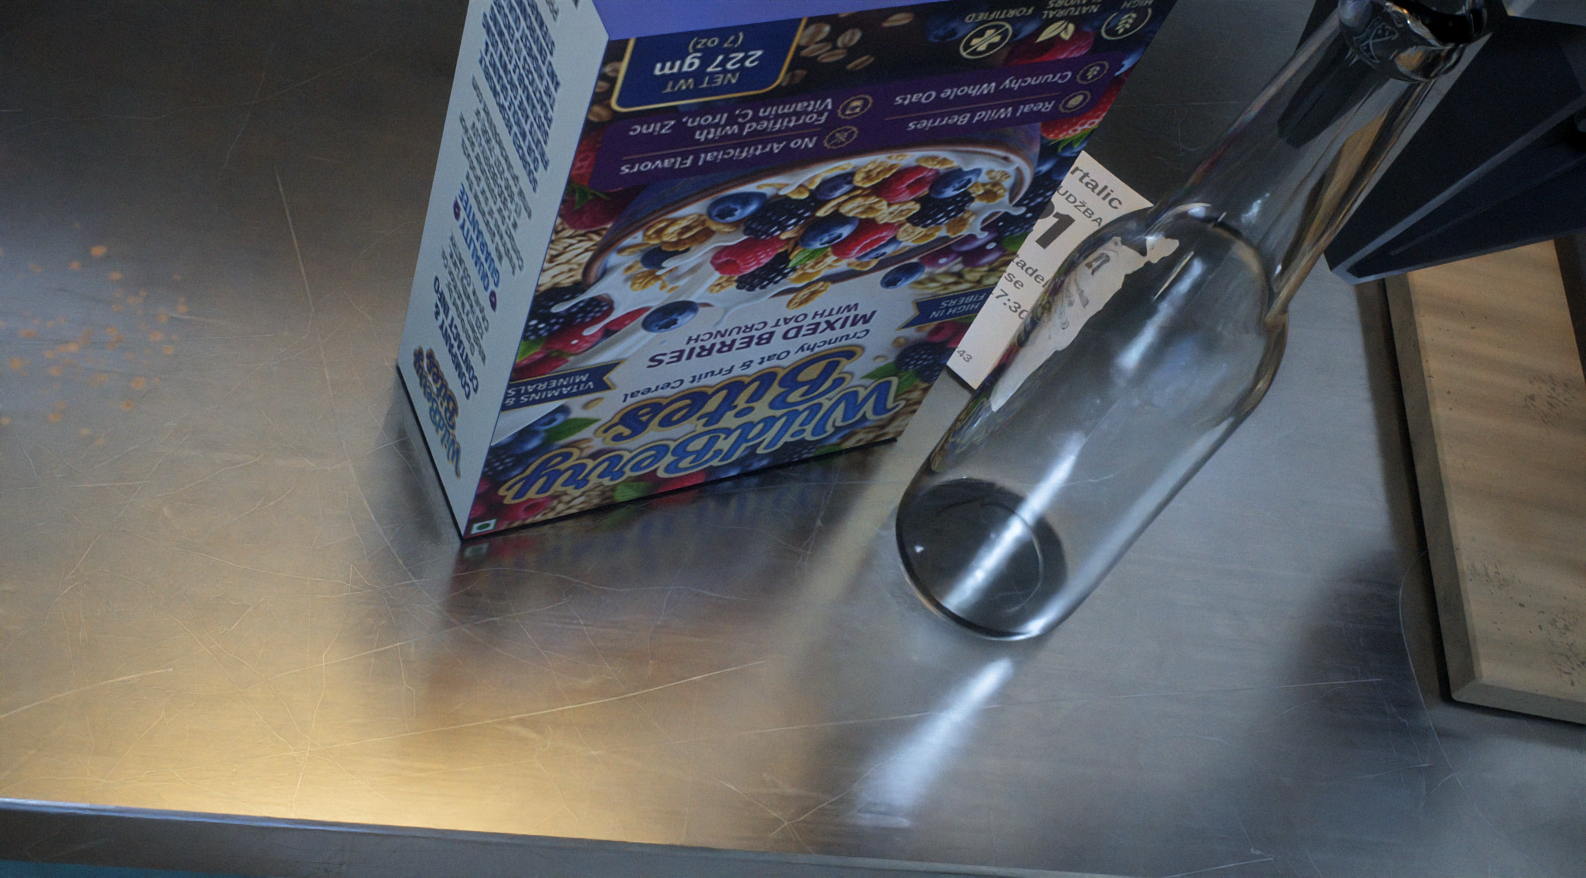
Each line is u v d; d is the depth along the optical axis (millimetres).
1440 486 607
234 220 544
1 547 473
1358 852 542
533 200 404
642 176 392
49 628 465
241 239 541
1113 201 650
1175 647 561
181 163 549
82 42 562
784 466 554
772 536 540
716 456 529
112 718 458
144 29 571
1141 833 524
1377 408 637
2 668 457
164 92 561
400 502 512
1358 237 396
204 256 535
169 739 460
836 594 536
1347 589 592
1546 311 662
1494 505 605
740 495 545
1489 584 587
